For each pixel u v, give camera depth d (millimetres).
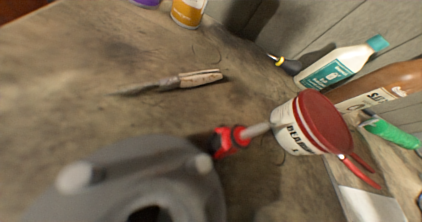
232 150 134
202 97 210
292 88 364
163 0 290
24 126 112
